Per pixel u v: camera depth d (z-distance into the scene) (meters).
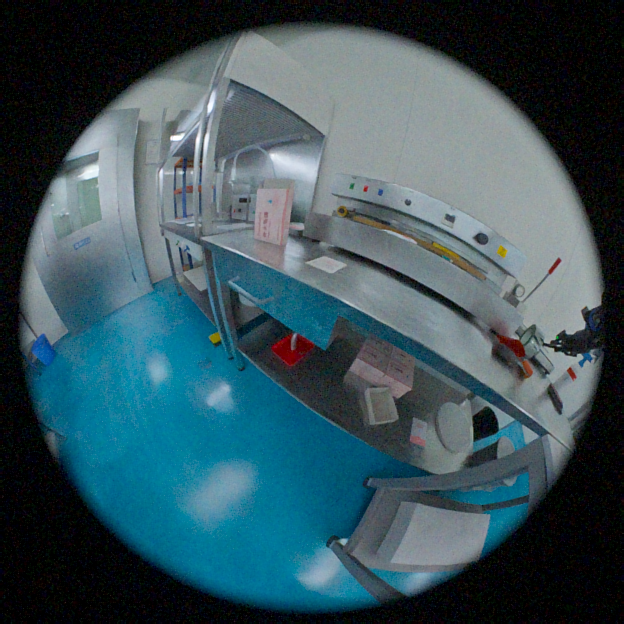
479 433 0.510
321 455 0.611
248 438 0.613
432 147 0.335
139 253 0.985
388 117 0.337
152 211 1.008
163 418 0.520
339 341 0.954
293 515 0.348
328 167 0.673
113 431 0.288
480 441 0.579
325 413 0.593
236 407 0.725
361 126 0.436
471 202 0.375
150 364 0.718
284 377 0.698
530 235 0.215
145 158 0.530
